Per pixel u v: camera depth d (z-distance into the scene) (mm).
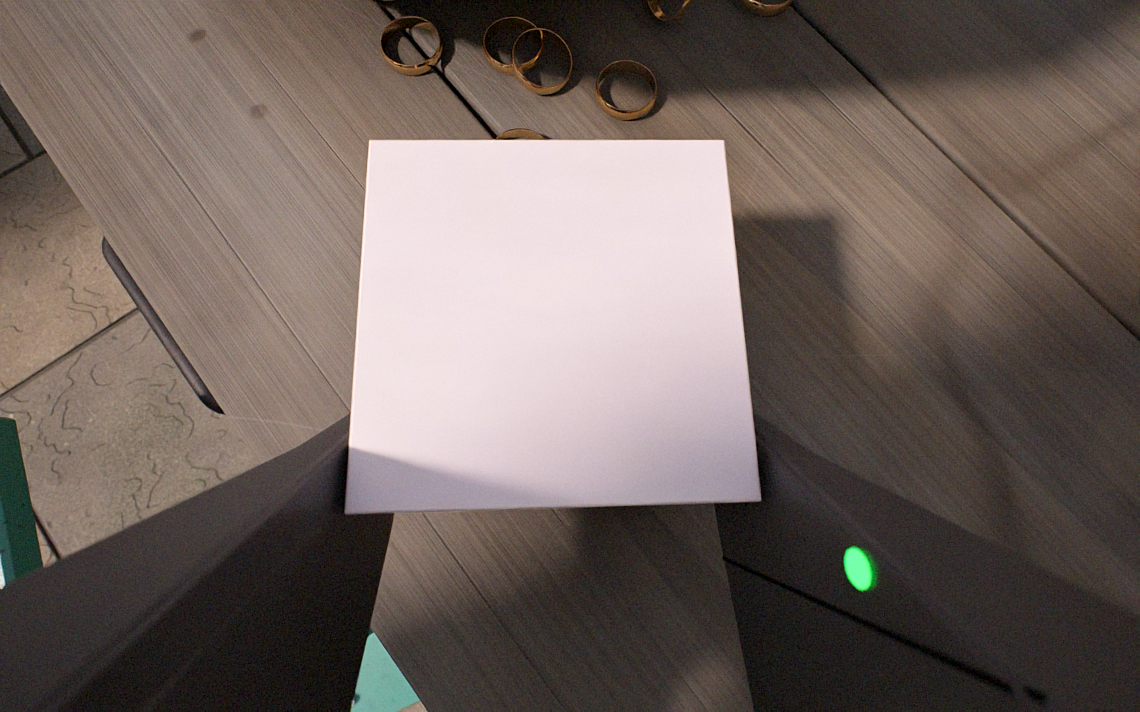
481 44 162
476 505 72
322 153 152
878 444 139
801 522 66
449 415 75
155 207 146
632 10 167
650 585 129
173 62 157
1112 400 144
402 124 155
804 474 67
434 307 78
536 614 127
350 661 78
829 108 162
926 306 149
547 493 73
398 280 79
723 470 75
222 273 143
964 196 157
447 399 75
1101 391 145
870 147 159
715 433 76
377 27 162
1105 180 160
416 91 158
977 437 141
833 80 164
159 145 150
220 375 137
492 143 85
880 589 51
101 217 145
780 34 167
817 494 63
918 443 140
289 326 140
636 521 132
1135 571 134
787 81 164
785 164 157
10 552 153
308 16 162
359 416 74
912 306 148
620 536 132
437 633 125
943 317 148
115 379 982
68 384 977
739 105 161
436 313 78
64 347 992
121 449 955
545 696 123
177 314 140
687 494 74
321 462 69
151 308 216
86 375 982
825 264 150
